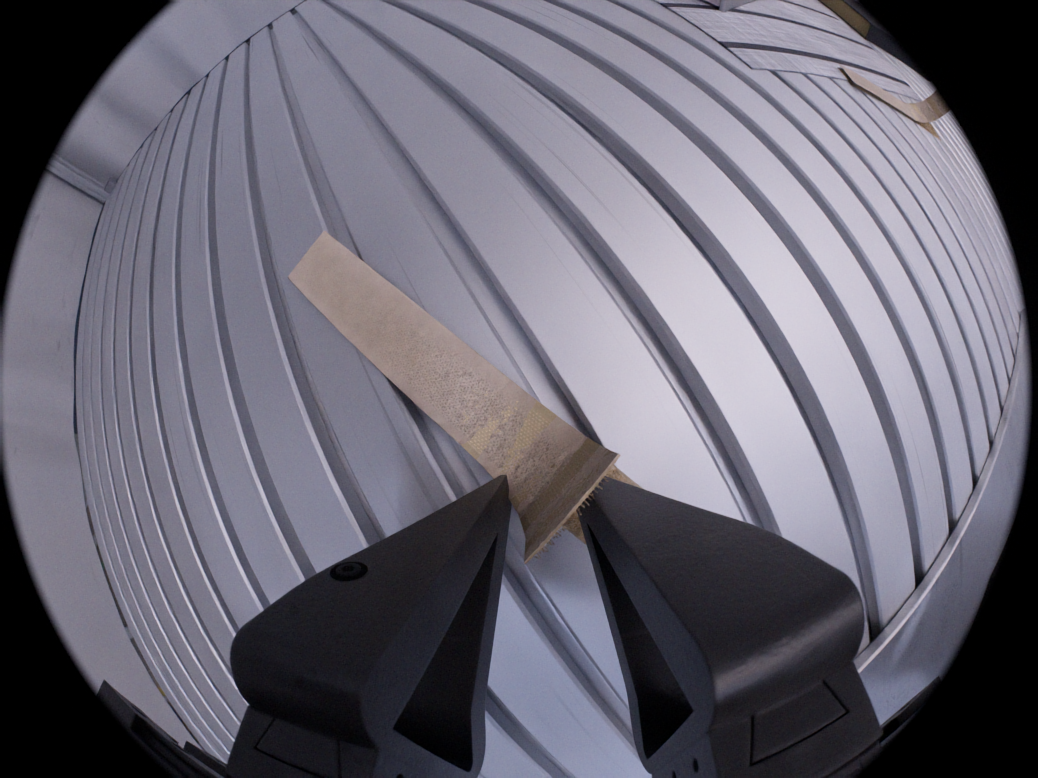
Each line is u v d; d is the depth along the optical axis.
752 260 0.113
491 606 0.071
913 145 0.102
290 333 0.146
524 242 0.125
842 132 0.114
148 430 0.146
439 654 0.059
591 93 0.133
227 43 0.225
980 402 0.079
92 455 0.162
